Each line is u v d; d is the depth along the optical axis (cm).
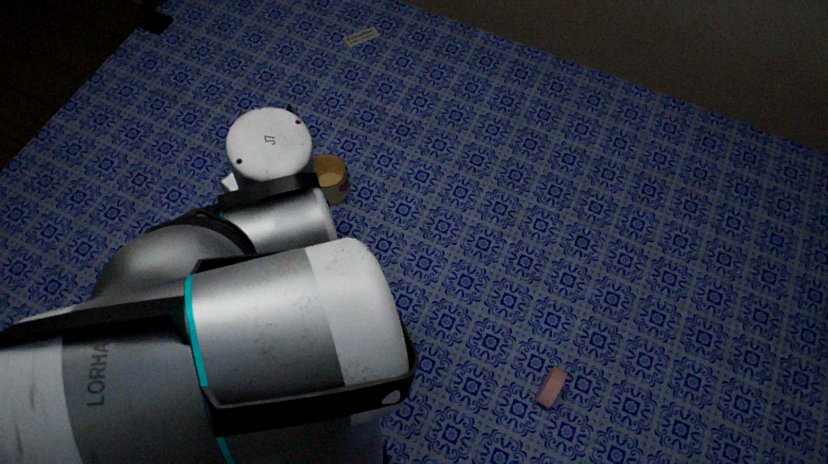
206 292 26.0
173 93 131.9
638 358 104.9
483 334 106.7
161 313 23.8
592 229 116.8
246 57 136.9
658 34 157.6
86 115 128.9
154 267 33.7
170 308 24.2
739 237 116.3
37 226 116.1
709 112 130.6
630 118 129.6
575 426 99.4
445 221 117.4
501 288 110.9
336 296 26.2
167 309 24.2
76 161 123.3
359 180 121.6
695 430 99.3
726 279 112.1
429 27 141.8
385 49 138.4
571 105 131.2
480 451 97.5
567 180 122.1
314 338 25.3
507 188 121.0
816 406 101.2
